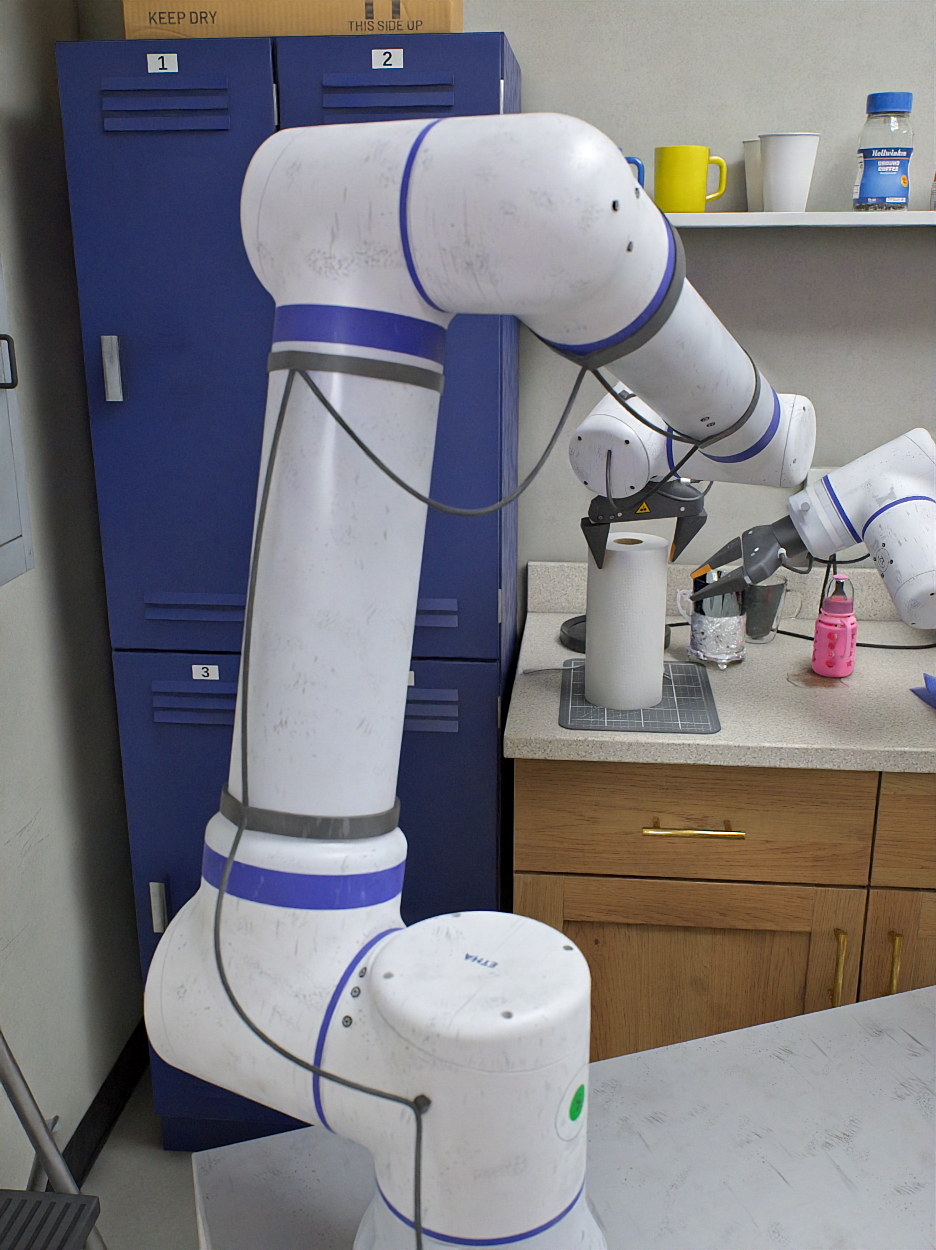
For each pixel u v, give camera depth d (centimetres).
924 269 201.0
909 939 173.1
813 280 203.1
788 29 192.7
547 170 80.7
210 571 185.1
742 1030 127.9
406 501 92.1
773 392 126.6
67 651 204.5
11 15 179.5
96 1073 221.5
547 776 171.3
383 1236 91.6
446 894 197.1
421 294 89.0
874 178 184.6
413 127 87.2
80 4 201.9
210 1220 103.4
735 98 196.3
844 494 160.3
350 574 90.4
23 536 166.5
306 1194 106.2
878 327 204.3
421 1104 83.3
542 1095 84.3
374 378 89.1
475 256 83.9
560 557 221.1
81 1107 215.2
